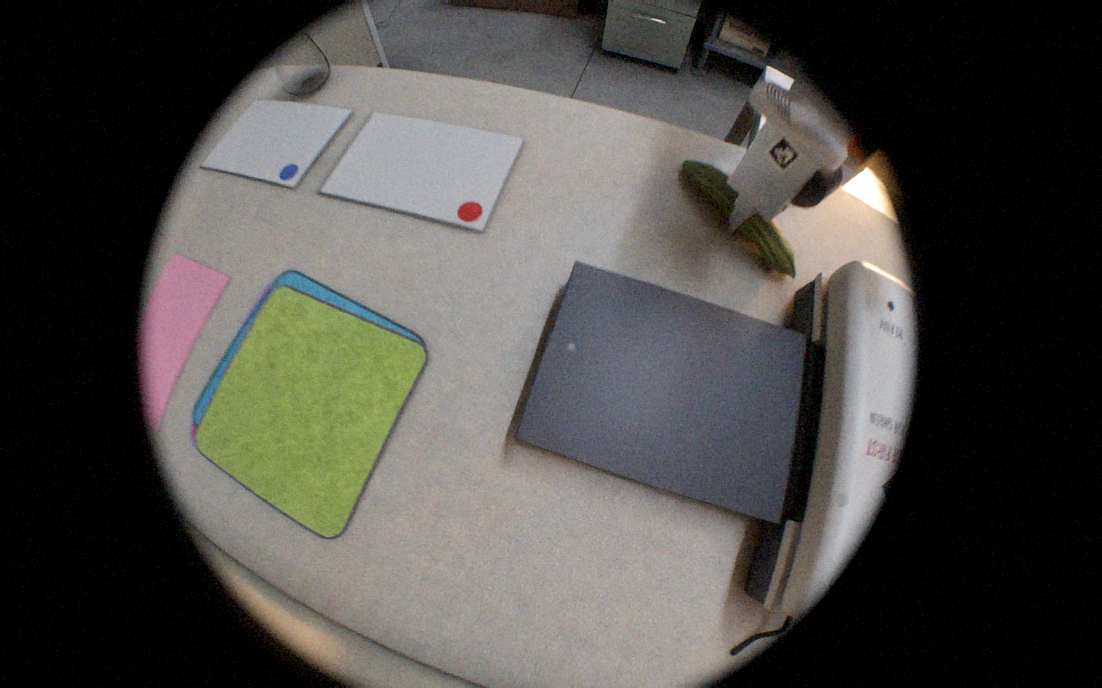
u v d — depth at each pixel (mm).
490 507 308
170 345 356
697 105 1667
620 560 293
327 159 433
